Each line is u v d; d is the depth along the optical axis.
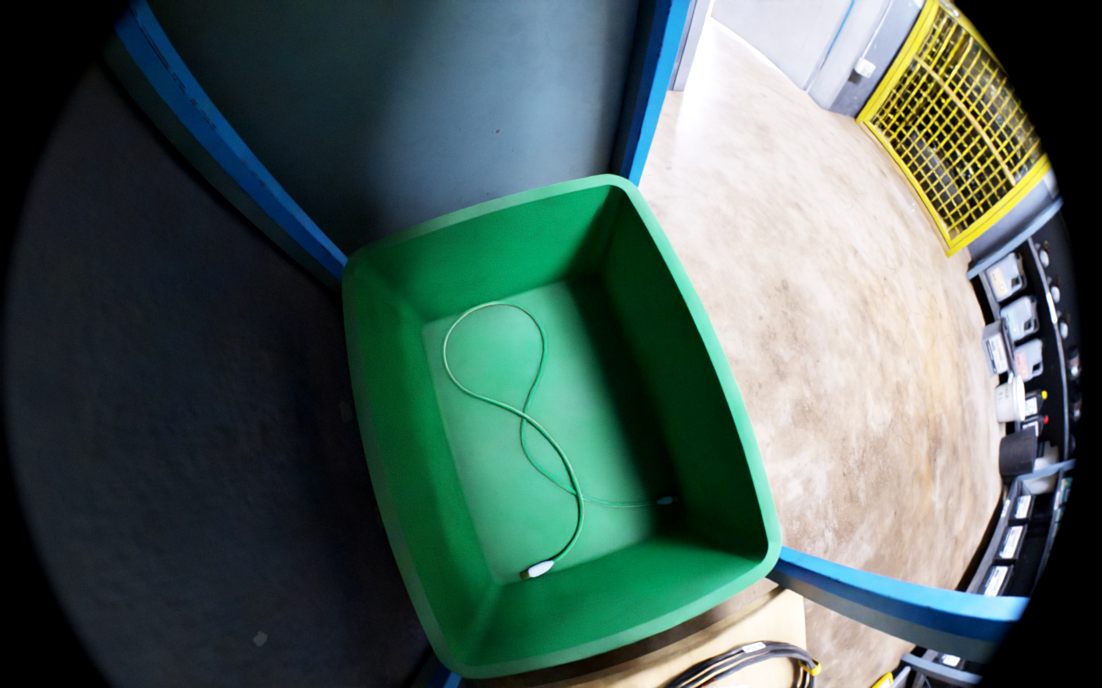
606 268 0.408
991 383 0.484
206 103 0.096
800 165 0.719
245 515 0.204
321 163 0.308
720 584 0.200
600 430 0.395
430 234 0.286
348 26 0.167
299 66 0.181
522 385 0.412
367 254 0.280
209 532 0.153
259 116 0.204
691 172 0.689
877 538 0.433
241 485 0.215
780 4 0.626
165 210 0.154
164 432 0.141
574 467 0.384
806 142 0.759
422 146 0.353
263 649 0.137
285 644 0.164
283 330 0.358
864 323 0.576
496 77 0.290
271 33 0.128
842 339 0.567
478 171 0.429
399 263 0.306
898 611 0.076
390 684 0.255
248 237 0.301
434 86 0.277
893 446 0.490
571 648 0.188
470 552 0.323
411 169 0.382
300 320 0.405
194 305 0.202
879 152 0.805
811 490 0.487
